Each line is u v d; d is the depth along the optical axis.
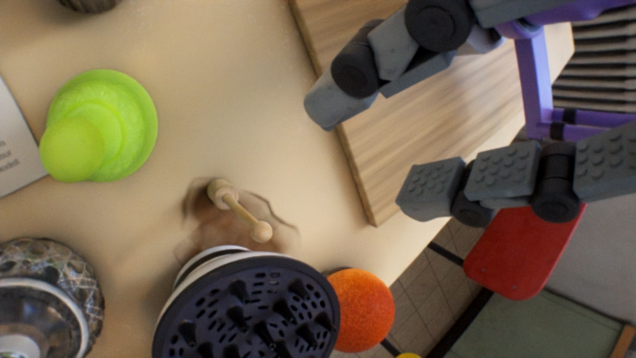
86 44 0.203
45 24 0.185
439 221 0.443
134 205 0.246
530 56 0.318
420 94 0.355
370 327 0.294
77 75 0.203
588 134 0.294
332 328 0.238
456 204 0.094
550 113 0.358
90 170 0.107
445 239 1.713
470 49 0.328
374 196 0.351
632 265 1.149
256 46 0.269
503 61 0.429
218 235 0.287
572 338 1.458
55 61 0.194
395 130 0.347
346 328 0.293
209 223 0.281
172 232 0.266
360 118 0.321
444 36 0.056
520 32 0.274
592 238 1.251
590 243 1.277
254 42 0.268
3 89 0.178
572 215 0.070
